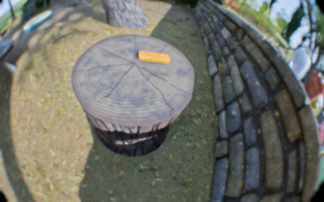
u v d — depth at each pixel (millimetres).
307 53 171
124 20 1354
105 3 1063
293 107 237
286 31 7563
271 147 303
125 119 282
